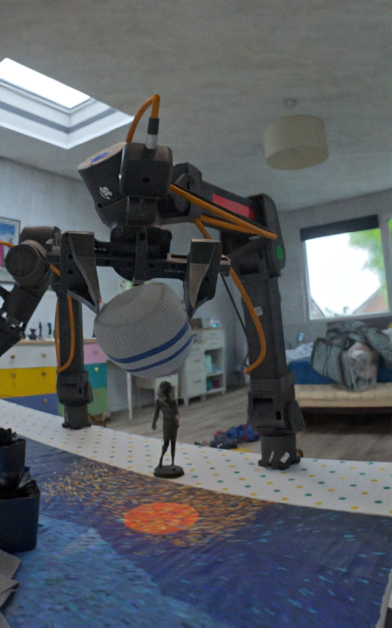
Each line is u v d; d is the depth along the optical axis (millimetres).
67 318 972
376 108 3457
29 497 384
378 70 2894
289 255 6453
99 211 457
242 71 2878
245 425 3341
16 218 4043
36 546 381
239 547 384
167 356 302
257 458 697
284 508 475
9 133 3560
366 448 2640
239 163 4572
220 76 2928
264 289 688
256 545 386
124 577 334
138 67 2766
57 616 288
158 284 329
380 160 4670
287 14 2319
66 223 4548
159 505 501
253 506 489
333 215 6234
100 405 3775
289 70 2884
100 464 671
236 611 288
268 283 691
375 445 2675
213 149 4172
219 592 311
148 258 396
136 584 324
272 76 2952
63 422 985
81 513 467
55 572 339
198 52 2645
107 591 314
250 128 3754
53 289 992
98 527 431
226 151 4236
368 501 466
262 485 564
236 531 421
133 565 353
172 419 657
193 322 5553
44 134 3764
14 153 3985
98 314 310
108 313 305
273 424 641
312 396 3141
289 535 402
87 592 313
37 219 4249
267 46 2611
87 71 2764
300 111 3478
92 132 3781
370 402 2876
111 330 293
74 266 370
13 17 2170
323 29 2453
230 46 2599
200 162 4490
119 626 277
